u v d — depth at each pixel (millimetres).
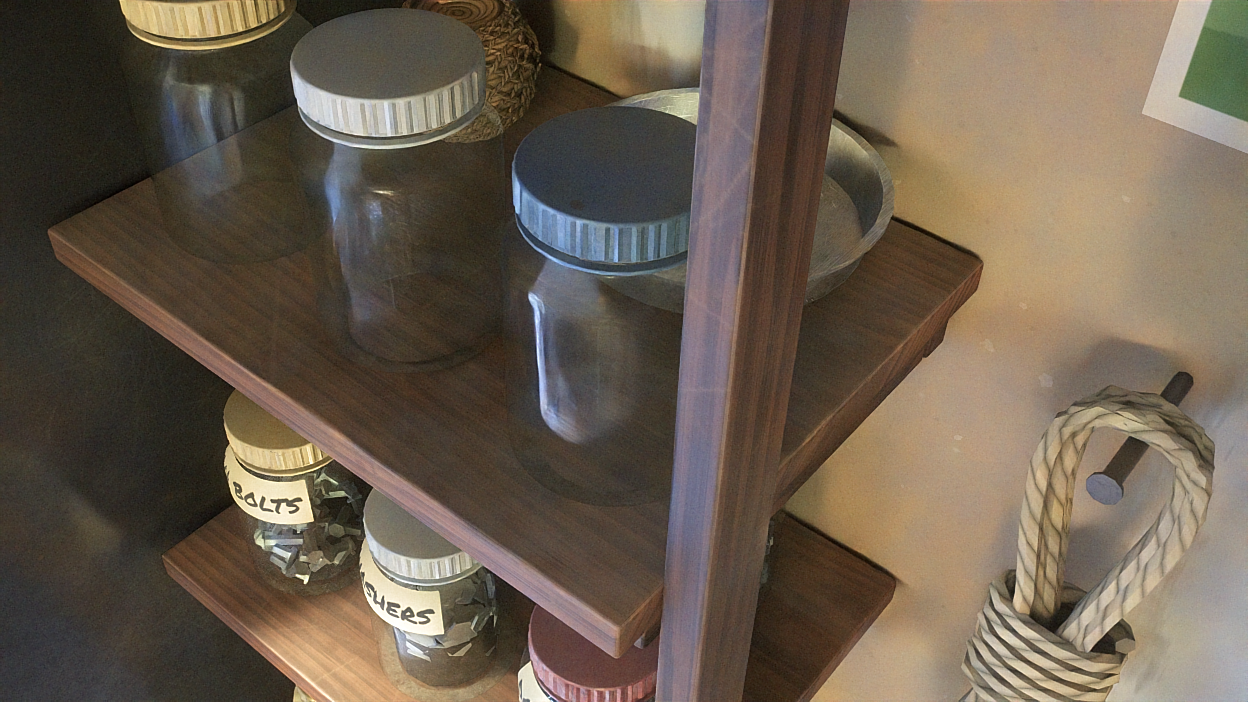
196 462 744
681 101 601
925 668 772
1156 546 517
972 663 608
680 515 398
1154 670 647
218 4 479
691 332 348
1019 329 592
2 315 591
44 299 607
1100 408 505
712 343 344
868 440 699
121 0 490
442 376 508
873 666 806
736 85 291
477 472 470
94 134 588
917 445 676
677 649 444
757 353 354
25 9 533
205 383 721
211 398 730
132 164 613
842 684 839
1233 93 468
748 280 327
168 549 757
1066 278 560
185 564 730
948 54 540
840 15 301
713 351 346
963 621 726
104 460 684
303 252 567
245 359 512
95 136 589
